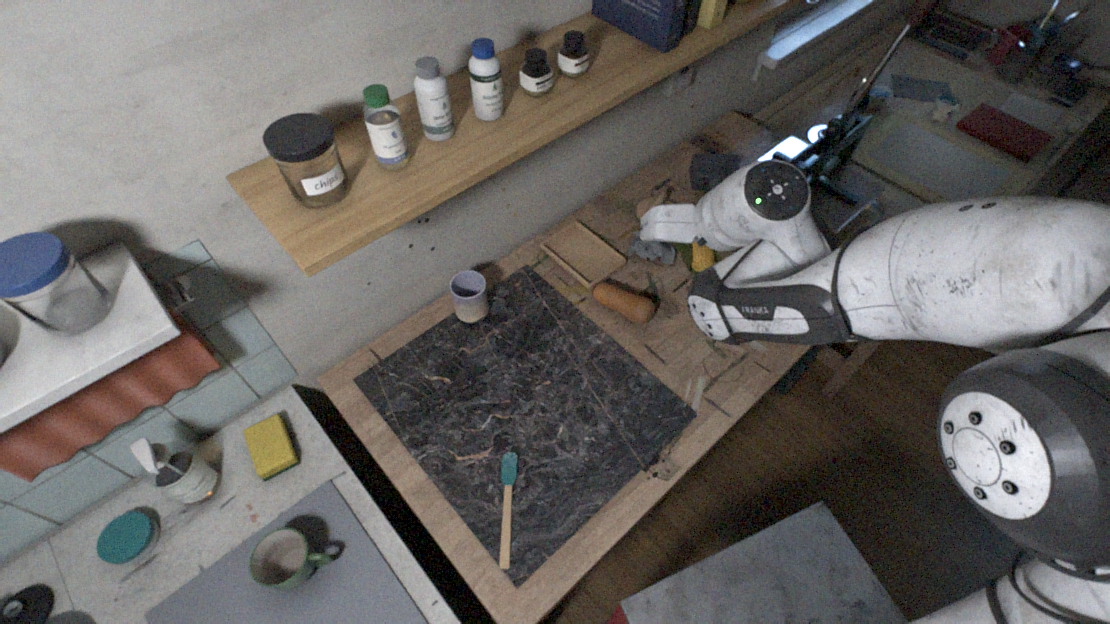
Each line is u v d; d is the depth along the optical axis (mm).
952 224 385
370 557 862
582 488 951
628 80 858
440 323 1145
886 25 2059
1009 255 339
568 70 848
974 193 1472
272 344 956
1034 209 344
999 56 1831
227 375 930
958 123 1639
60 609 820
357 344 1116
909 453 1903
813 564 865
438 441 997
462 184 728
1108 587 303
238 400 983
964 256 366
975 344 394
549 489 949
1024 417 279
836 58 1923
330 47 713
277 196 700
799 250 627
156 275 740
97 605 824
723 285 628
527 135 777
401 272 1072
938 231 392
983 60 1867
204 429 970
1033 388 280
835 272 471
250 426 991
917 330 431
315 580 843
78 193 622
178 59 609
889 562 1699
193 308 808
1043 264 325
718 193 673
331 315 1015
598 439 1002
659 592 839
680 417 1029
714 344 1127
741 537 1736
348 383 1065
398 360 1092
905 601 1638
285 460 924
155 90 612
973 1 2358
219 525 892
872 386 2052
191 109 648
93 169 618
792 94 1739
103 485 895
